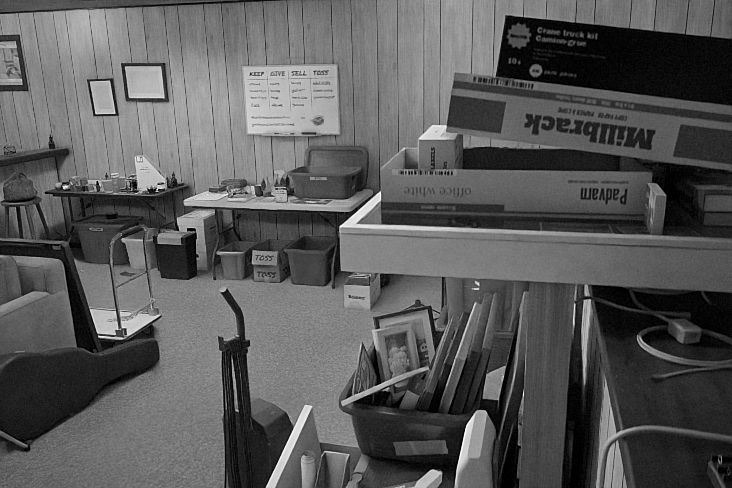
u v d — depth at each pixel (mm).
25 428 3204
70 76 6317
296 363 4065
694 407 817
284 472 1987
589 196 1175
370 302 4920
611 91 1143
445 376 1765
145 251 4380
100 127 6385
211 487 2875
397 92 5543
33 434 3241
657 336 1030
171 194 6384
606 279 1063
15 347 3434
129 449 3176
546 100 1165
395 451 1818
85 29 6139
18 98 6538
